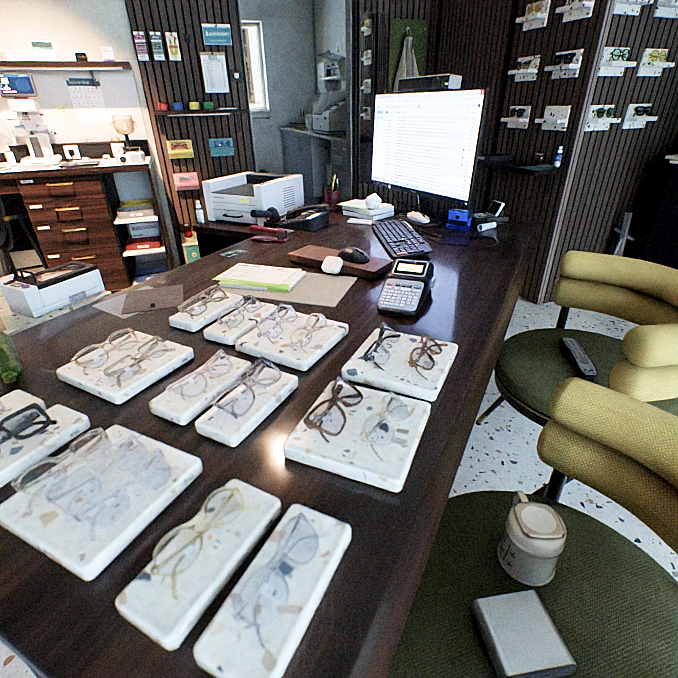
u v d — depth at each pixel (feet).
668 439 2.136
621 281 4.418
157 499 1.743
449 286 3.891
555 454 2.621
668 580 2.361
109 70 9.331
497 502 2.838
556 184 8.170
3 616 1.427
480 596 2.295
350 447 1.988
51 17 8.665
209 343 3.046
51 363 2.850
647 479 2.289
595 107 7.401
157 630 1.306
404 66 10.811
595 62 7.033
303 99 20.637
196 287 3.999
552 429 2.647
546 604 2.258
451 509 2.799
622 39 7.047
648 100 7.904
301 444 2.013
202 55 9.641
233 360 2.692
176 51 9.332
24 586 1.515
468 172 4.905
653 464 2.189
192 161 10.695
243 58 10.084
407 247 4.720
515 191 9.205
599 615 2.199
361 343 3.000
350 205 6.357
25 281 3.582
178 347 2.852
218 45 9.783
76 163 8.640
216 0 9.347
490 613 2.114
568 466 2.585
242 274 4.140
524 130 8.667
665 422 2.193
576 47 7.273
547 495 2.927
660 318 4.136
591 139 7.742
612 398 2.374
